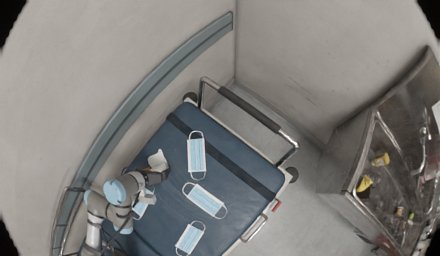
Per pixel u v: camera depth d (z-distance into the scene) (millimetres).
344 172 593
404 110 373
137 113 745
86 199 342
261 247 1213
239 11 808
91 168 626
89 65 380
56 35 187
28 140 231
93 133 570
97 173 687
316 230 1213
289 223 1264
